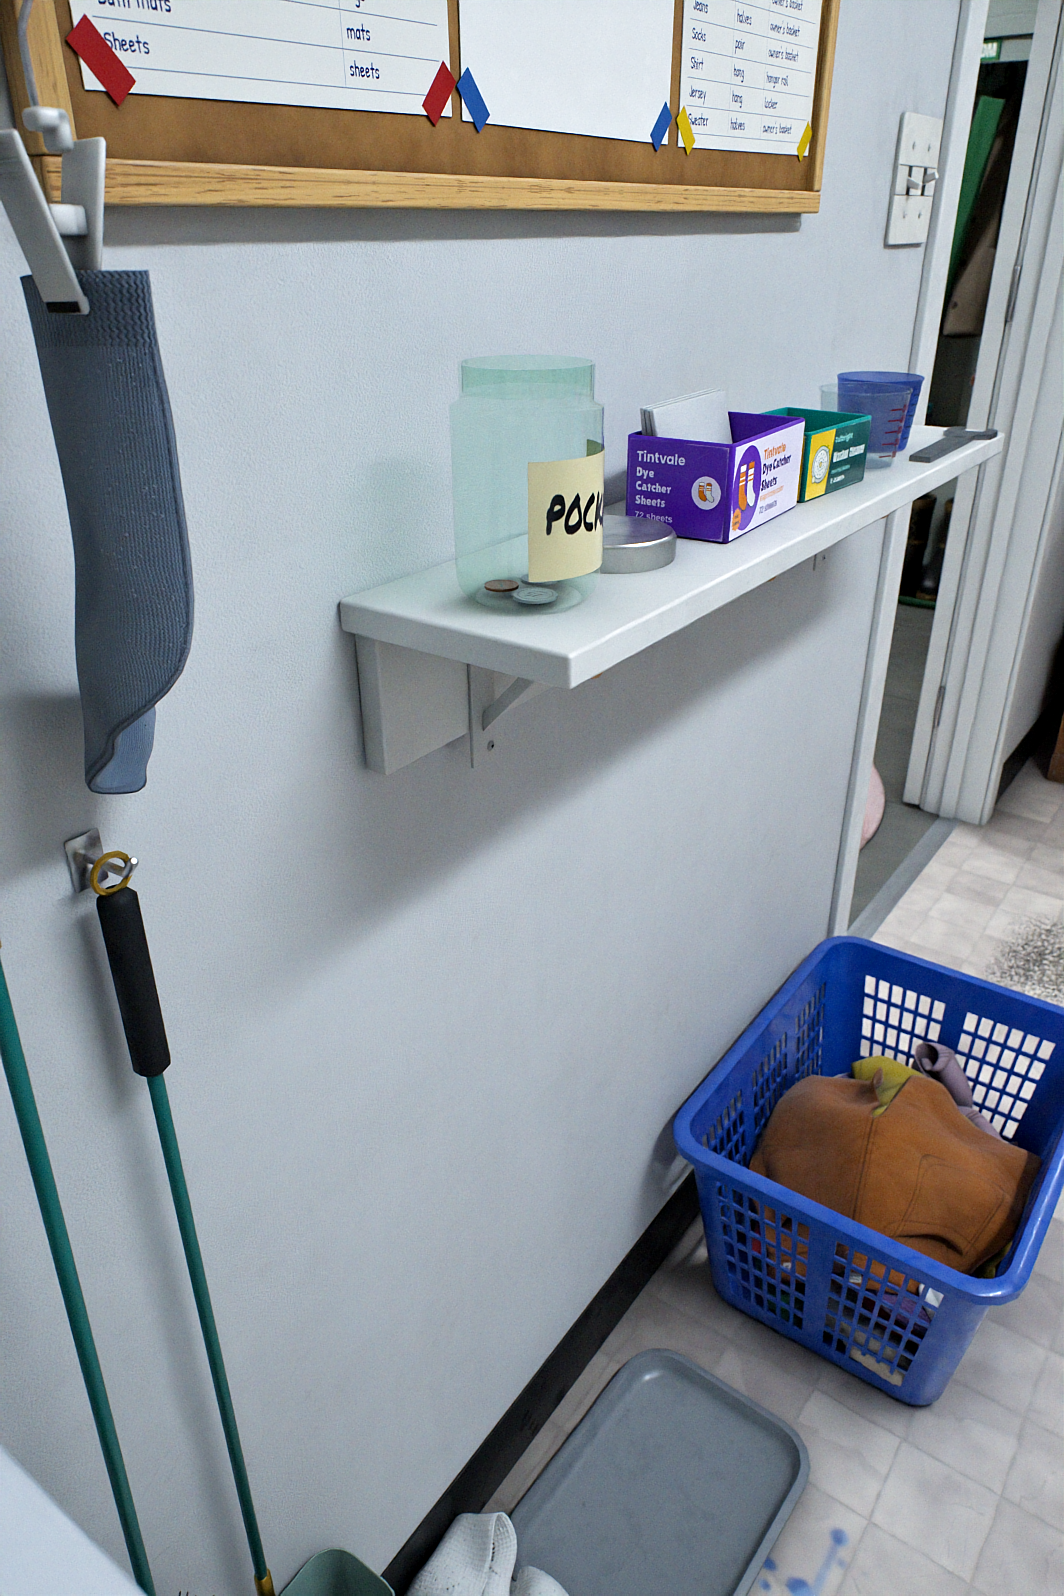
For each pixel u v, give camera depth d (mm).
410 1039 780
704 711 1043
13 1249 541
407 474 623
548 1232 1070
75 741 493
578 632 551
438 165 567
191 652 532
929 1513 1109
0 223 408
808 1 828
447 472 650
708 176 781
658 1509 1110
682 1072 1260
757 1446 1167
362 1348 840
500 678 719
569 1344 1189
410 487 628
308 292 532
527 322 674
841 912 1595
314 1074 700
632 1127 1178
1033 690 2480
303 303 531
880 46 970
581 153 659
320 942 670
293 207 495
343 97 506
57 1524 246
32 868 492
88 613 408
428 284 596
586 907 950
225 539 531
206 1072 619
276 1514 803
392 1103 783
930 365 1272
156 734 528
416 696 653
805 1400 1216
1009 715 2258
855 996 1549
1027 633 2181
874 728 1481
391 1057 767
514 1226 1003
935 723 2335
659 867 1054
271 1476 784
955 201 1195
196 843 568
